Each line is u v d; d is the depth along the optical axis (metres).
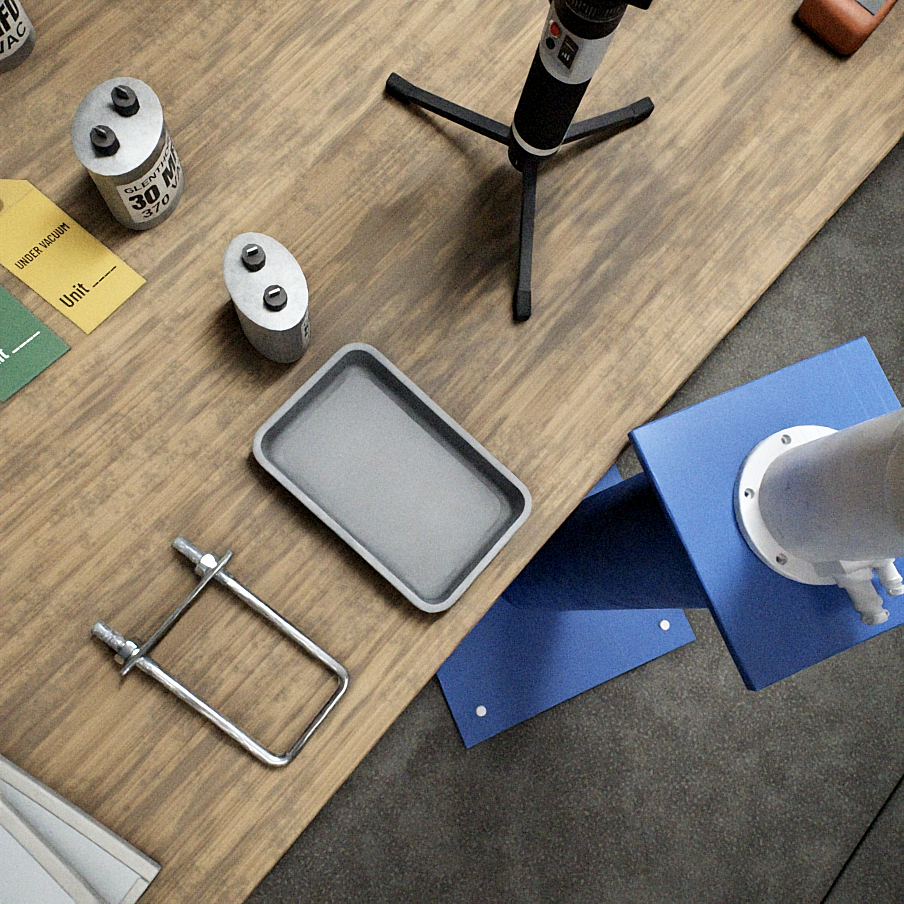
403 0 0.711
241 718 0.589
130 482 0.607
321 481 0.623
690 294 0.704
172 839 0.569
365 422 0.637
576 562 1.002
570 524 1.037
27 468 0.598
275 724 0.591
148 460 0.611
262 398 0.632
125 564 0.596
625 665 1.538
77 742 0.571
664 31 0.744
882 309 1.770
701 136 0.732
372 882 1.418
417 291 0.667
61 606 0.585
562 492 0.655
